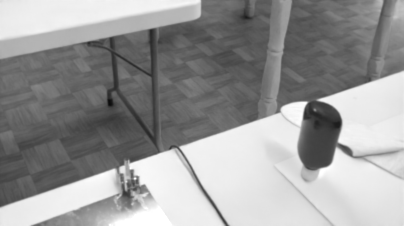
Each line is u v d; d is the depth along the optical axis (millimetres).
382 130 707
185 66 2311
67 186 583
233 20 2809
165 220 542
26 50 955
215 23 2761
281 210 564
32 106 1968
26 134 1809
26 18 999
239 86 2173
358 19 2901
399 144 657
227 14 2882
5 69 2215
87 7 1063
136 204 561
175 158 637
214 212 557
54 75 2187
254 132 693
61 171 1642
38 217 539
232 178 608
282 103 2067
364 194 590
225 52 2455
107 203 561
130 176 575
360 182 608
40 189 1565
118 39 2531
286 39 2618
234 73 2273
